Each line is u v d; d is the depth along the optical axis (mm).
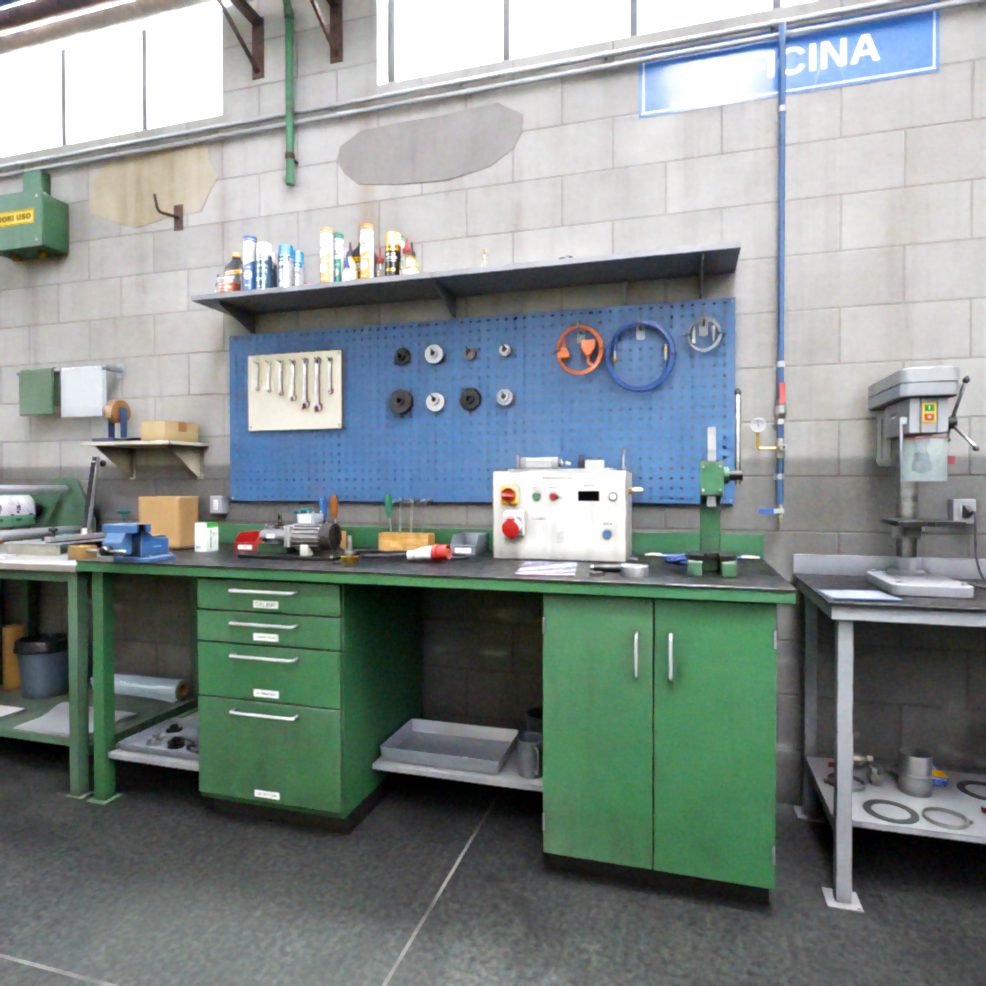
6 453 3470
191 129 3107
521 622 2684
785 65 2313
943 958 1620
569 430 2592
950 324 2239
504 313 2685
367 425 2842
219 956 1630
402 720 2583
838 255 2333
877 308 2301
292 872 1983
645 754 1847
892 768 2195
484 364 2688
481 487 2699
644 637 1843
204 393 3108
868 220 2305
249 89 3013
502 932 1716
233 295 2738
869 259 2306
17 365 3439
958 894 1872
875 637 2318
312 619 2144
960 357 2232
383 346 2815
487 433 2690
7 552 2794
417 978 1556
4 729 2664
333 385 2869
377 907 1818
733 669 1777
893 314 2287
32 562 2479
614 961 1611
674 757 1825
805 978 1555
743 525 2437
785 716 2405
